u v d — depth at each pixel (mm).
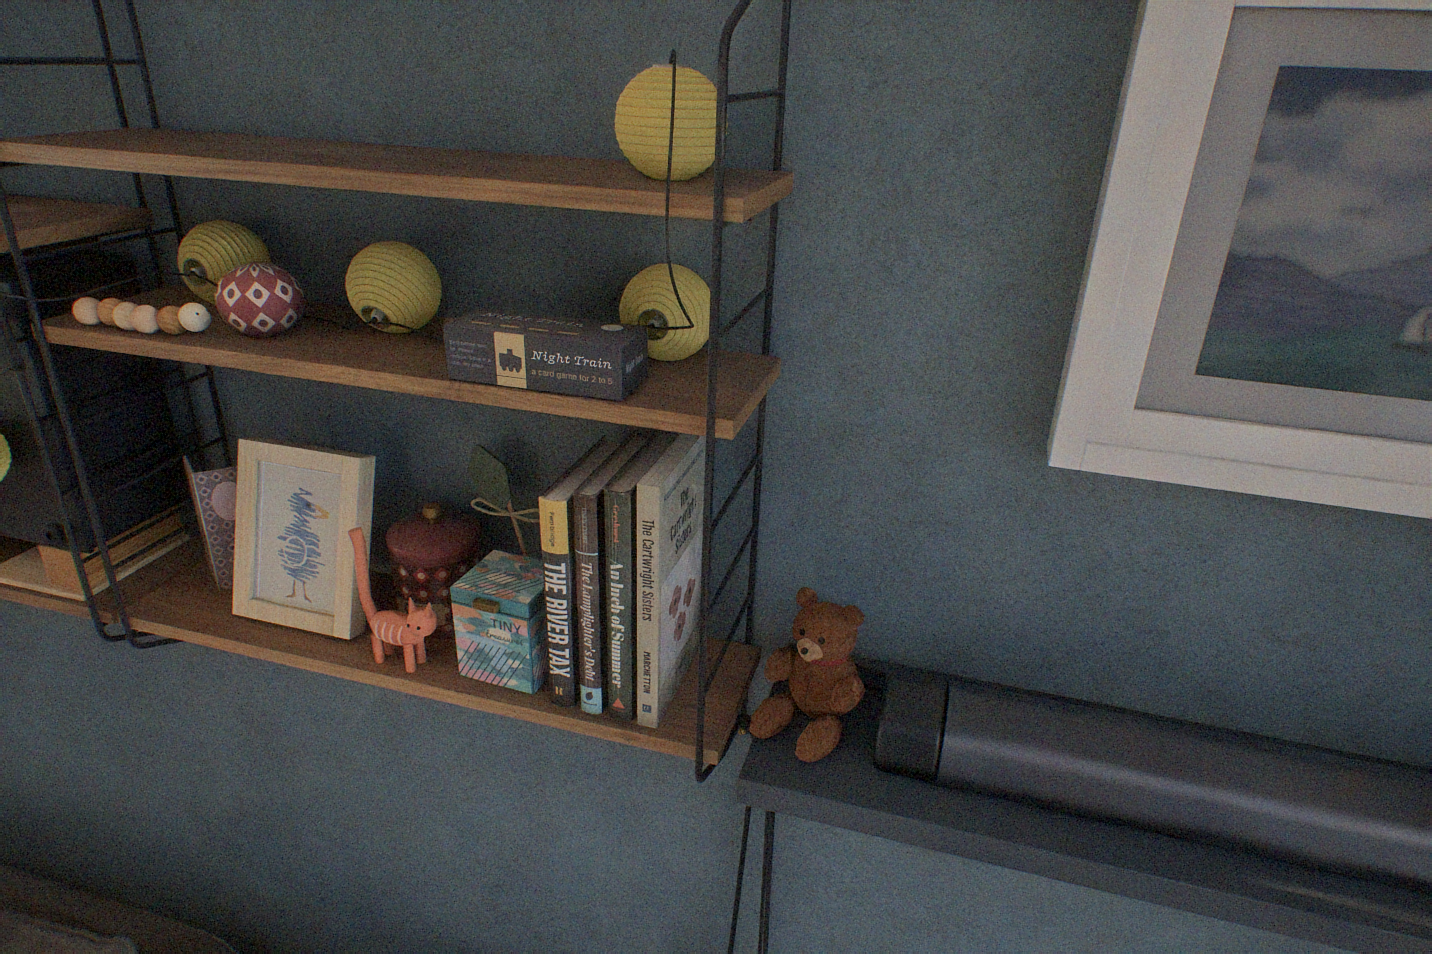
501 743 1034
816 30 644
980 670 819
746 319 746
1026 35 610
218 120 809
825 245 704
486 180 584
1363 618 704
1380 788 632
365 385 678
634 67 690
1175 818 644
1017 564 767
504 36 708
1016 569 769
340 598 831
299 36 755
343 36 745
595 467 751
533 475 870
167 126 827
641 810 1015
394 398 879
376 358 696
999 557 769
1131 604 753
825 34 644
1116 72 604
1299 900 615
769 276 712
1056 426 672
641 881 1063
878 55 640
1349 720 741
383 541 959
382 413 891
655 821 1015
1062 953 927
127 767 1266
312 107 778
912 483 764
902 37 631
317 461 820
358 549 775
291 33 756
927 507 769
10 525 886
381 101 759
